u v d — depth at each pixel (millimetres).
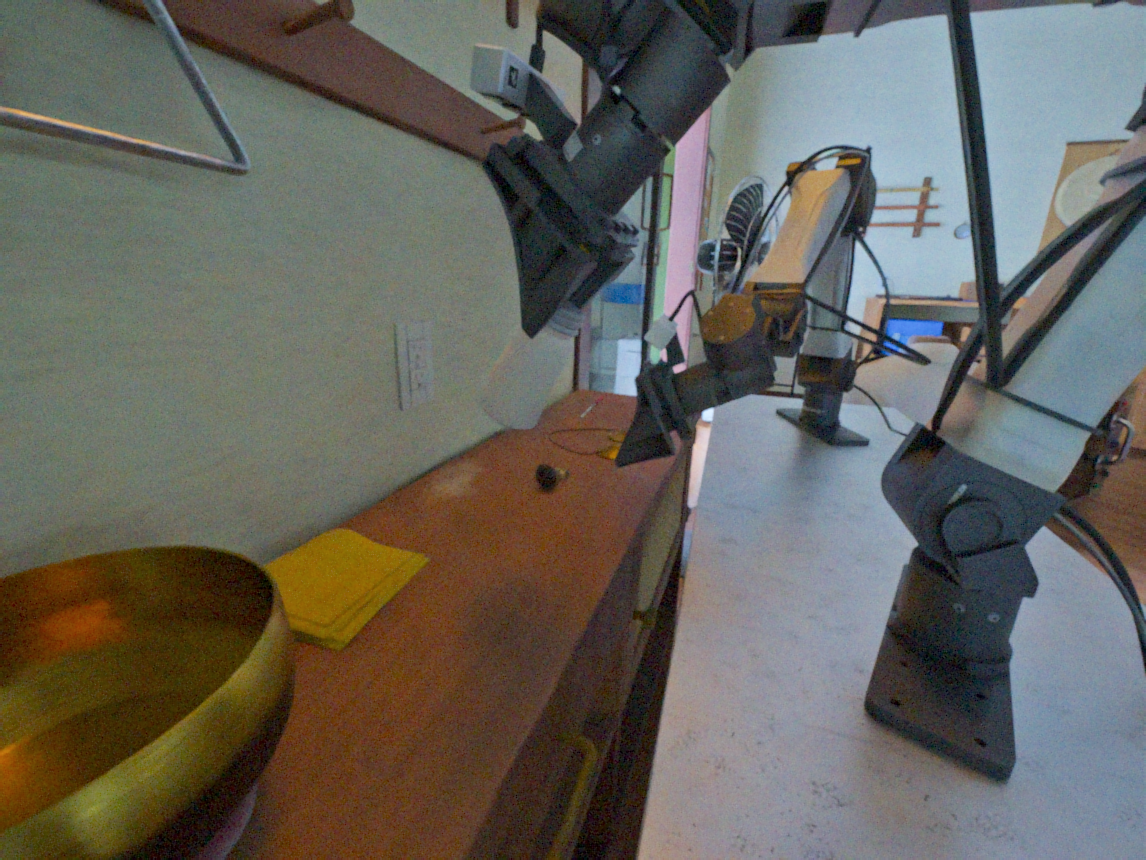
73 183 321
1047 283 283
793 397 3839
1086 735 285
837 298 735
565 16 297
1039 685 320
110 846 161
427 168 638
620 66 320
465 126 671
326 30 457
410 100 568
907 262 3368
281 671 231
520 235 342
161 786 172
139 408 372
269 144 439
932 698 295
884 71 3159
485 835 260
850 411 1000
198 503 421
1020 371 276
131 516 376
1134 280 250
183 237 385
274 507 491
